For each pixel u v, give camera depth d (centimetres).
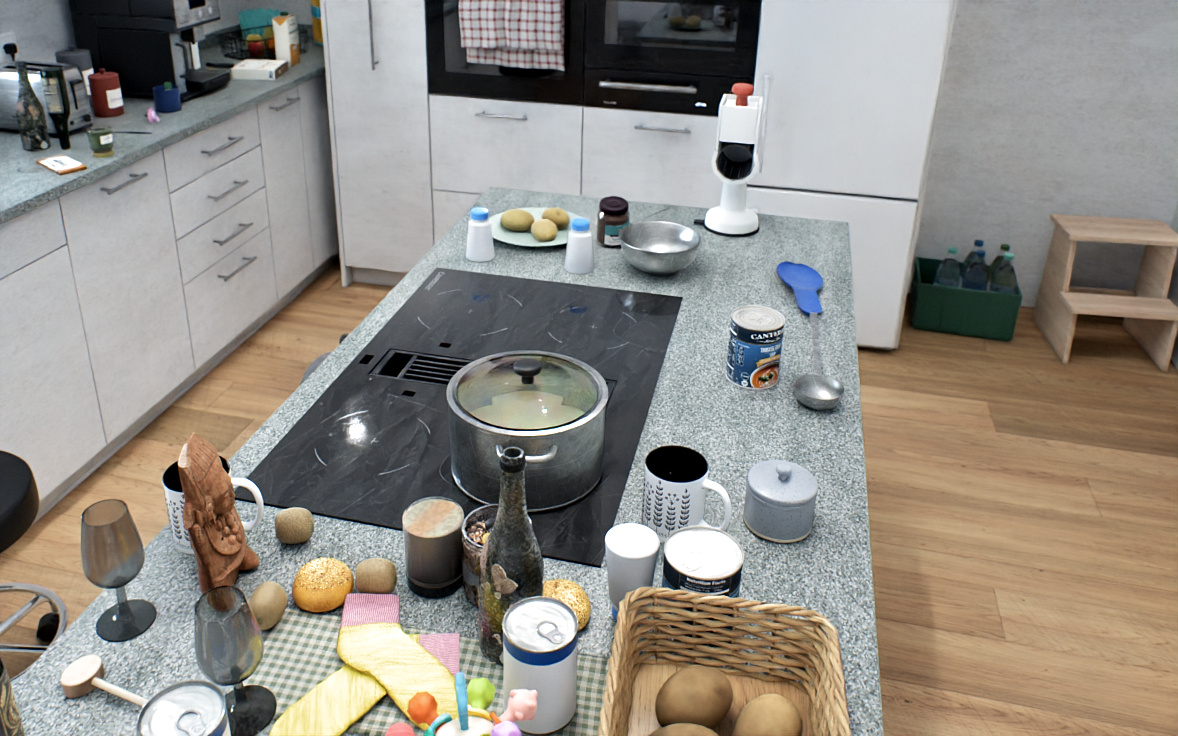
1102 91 363.6
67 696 102.3
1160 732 209.2
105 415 282.8
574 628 97.5
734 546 109.2
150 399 302.9
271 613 109.5
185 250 312.4
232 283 341.6
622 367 167.0
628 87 340.8
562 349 172.6
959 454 303.3
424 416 152.2
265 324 378.4
